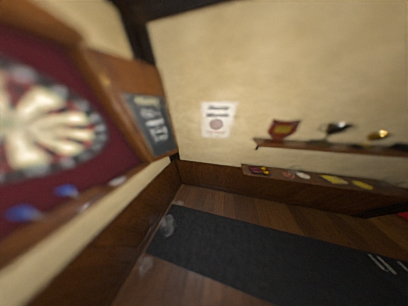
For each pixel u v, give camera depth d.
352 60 0.446
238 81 0.594
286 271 0.832
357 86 0.497
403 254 0.928
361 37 0.402
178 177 1.603
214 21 0.461
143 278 0.803
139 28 0.529
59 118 0.318
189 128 0.920
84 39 0.302
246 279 0.794
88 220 0.483
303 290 0.745
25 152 0.271
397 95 0.486
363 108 0.547
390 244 0.996
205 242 1.015
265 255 0.923
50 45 0.298
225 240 1.030
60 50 0.317
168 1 0.445
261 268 0.848
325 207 1.269
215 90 0.656
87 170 0.436
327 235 1.069
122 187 0.635
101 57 0.352
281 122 0.639
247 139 0.856
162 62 0.618
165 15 0.477
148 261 0.892
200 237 1.055
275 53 0.485
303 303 0.695
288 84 0.551
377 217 1.243
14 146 0.256
